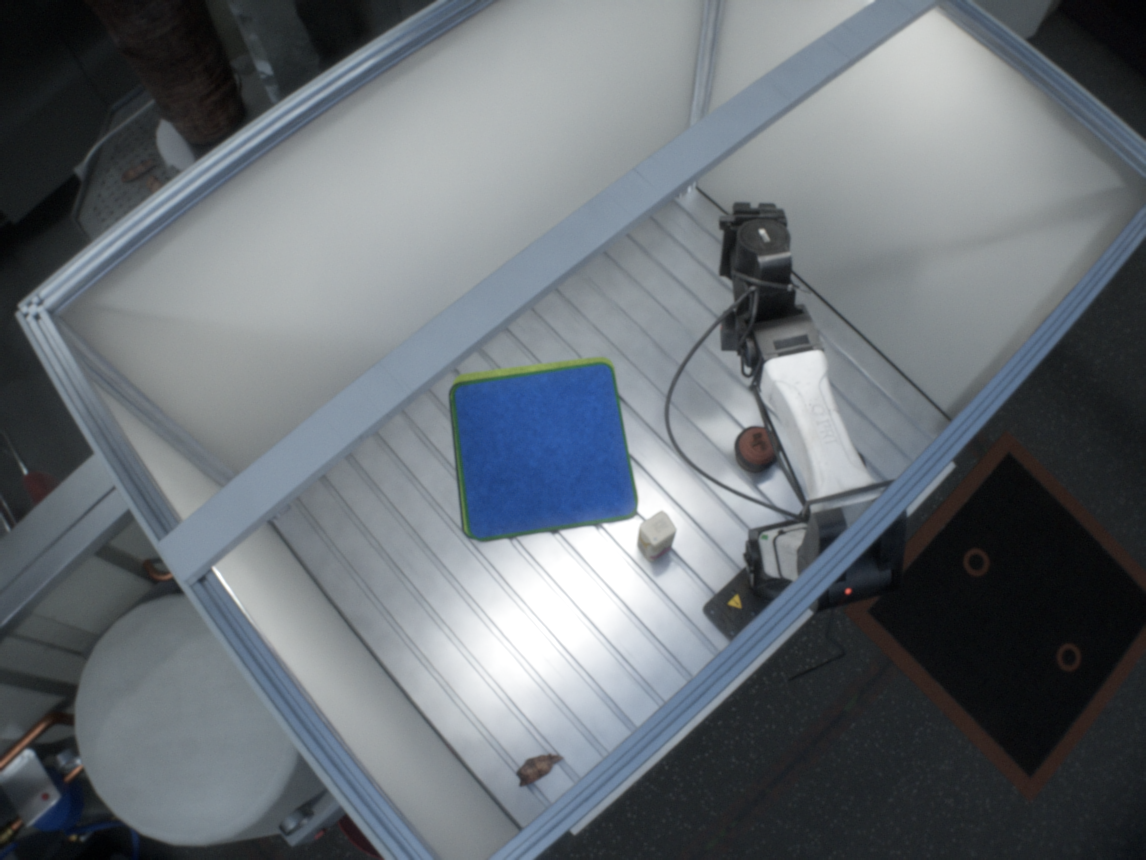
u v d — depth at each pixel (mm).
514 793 1150
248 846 1941
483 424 1322
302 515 1289
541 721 1183
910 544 2159
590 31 977
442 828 734
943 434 627
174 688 1181
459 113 932
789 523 1130
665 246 1430
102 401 658
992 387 639
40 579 1105
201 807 1139
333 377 1153
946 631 2083
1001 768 1959
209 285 851
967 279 1078
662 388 1345
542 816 545
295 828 1317
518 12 869
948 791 1950
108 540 1152
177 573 587
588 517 1270
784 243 923
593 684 1210
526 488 1287
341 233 945
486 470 1297
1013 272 998
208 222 787
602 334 1384
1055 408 2278
